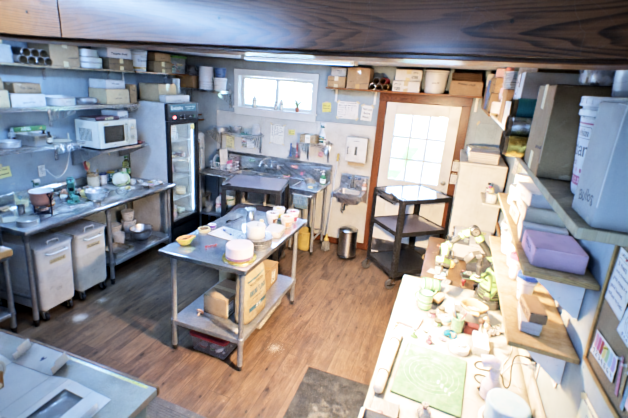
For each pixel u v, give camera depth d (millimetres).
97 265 3946
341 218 5482
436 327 2317
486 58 507
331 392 2947
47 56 3659
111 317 3664
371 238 4867
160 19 644
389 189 4605
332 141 5265
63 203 3845
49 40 763
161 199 5025
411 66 4495
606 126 660
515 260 1881
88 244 3802
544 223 1640
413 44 517
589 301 1374
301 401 2850
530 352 1539
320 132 5297
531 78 1478
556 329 1537
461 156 4151
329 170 5328
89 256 3837
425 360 2020
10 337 1993
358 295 4288
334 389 2978
